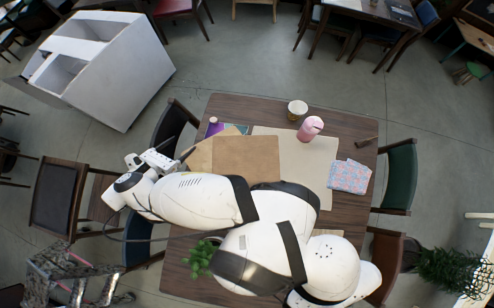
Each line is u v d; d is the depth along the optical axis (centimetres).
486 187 155.3
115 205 51.1
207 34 192.5
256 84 177.4
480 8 117.6
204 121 90.3
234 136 88.2
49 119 175.0
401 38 124.5
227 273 22.7
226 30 193.4
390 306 135.1
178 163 67.5
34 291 71.5
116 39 97.3
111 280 116.5
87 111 111.8
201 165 85.9
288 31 192.5
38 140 170.1
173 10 145.8
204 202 26.5
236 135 88.3
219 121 90.3
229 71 180.8
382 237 78.2
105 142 167.9
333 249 27.0
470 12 128.8
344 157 86.5
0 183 125.8
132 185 47.8
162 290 75.1
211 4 205.6
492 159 161.6
